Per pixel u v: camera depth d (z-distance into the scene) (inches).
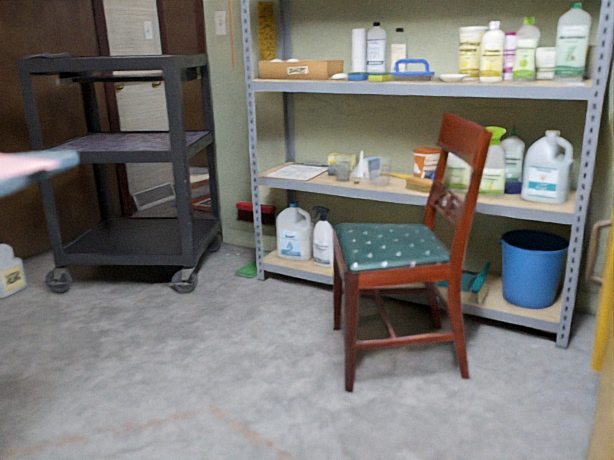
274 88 90.19
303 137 105.96
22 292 101.41
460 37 81.10
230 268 109.90
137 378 74.39
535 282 80.42
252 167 97.11
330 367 75.81
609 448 26.78
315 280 97.69
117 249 100.13
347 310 66.68
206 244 104.87
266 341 82.79
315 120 103.56
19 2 107.76
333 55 97.87
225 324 88.09
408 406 67.39
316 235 98.56
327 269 98.48
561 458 58.52
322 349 80.28
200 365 77.04
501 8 82.24
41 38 112.94
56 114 118.33
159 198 157.66
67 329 87.74
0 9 104.56
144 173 152.08
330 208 107.68
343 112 100.19
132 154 90.73
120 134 109.78
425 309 91.36
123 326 88.25
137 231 109.60
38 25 111.98
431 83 77.35
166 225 112.85
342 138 101.86
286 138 106.44
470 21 84.92
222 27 107.48
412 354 78.45
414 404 67.73
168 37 189.18
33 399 70.49
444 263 67.07
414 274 66.37
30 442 62.83
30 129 90.28
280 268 100.88
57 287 100.81
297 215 101.35
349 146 101.63
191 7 181.24
